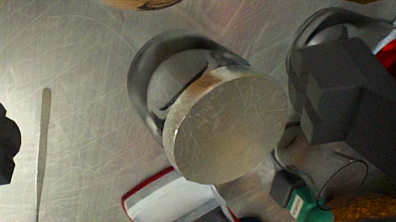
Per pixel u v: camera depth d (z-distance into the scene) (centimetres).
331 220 36.9
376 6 33.9
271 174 42.6
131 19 26.7
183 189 37.1
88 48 26.8
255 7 29.6
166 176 35.7
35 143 29.8
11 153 9.6
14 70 25.9
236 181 41.1
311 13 31.8
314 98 6.9
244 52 31.7
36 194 31.3
